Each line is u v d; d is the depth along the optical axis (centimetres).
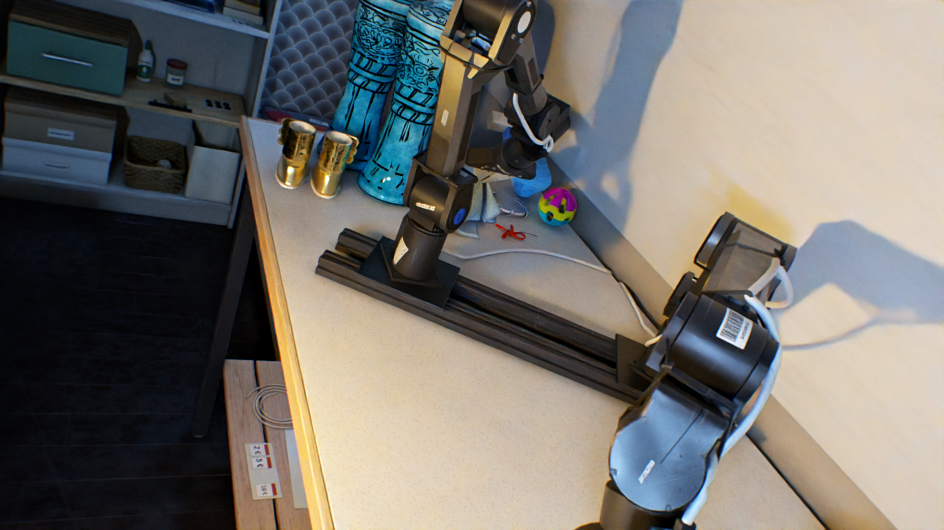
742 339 46.4
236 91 265.2
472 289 108.3
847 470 93.7
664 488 41.6
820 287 89.8
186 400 187.3
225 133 272.2
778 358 48.4
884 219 77.3
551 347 102.4
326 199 122.7
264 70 235.9
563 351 102.5
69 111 226.3
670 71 109.8
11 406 166.5
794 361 98.6
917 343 77.3
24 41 208.4
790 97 86.3
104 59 218.7
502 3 80.4
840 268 85.6
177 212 256.9
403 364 91.2
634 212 133.3
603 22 126.2
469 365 96.3
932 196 70.8
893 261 77.6
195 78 257.3
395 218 126.2
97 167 238.2
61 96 232.9
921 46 67.8
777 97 88.5
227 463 174.9
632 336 120.6
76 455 161.8
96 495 155.2
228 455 177.1
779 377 102.9
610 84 129.5
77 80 219.5
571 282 129.9
